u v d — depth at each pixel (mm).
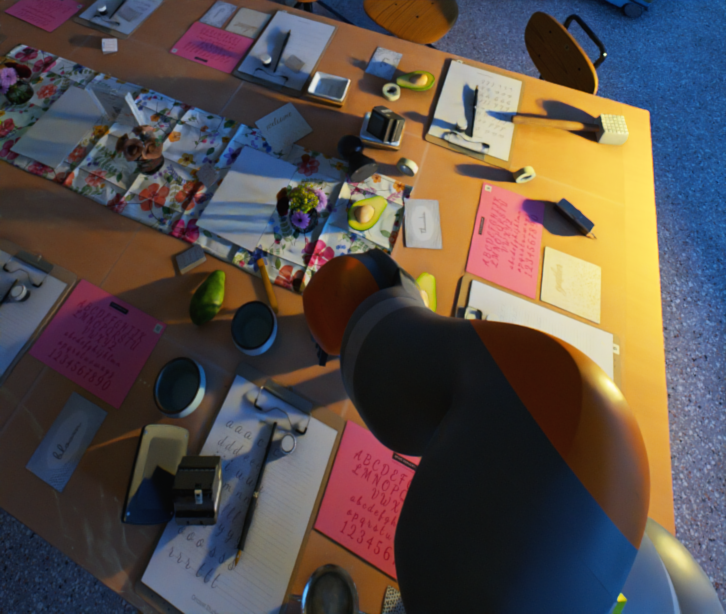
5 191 1267
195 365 928
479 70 1549
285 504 851
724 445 1482
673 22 2788
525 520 302
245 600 774
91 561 807
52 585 1284
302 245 1168
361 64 1575
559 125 1368
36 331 1039
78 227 1200
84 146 1360
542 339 399
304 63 1549
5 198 1254
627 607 366
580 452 320
